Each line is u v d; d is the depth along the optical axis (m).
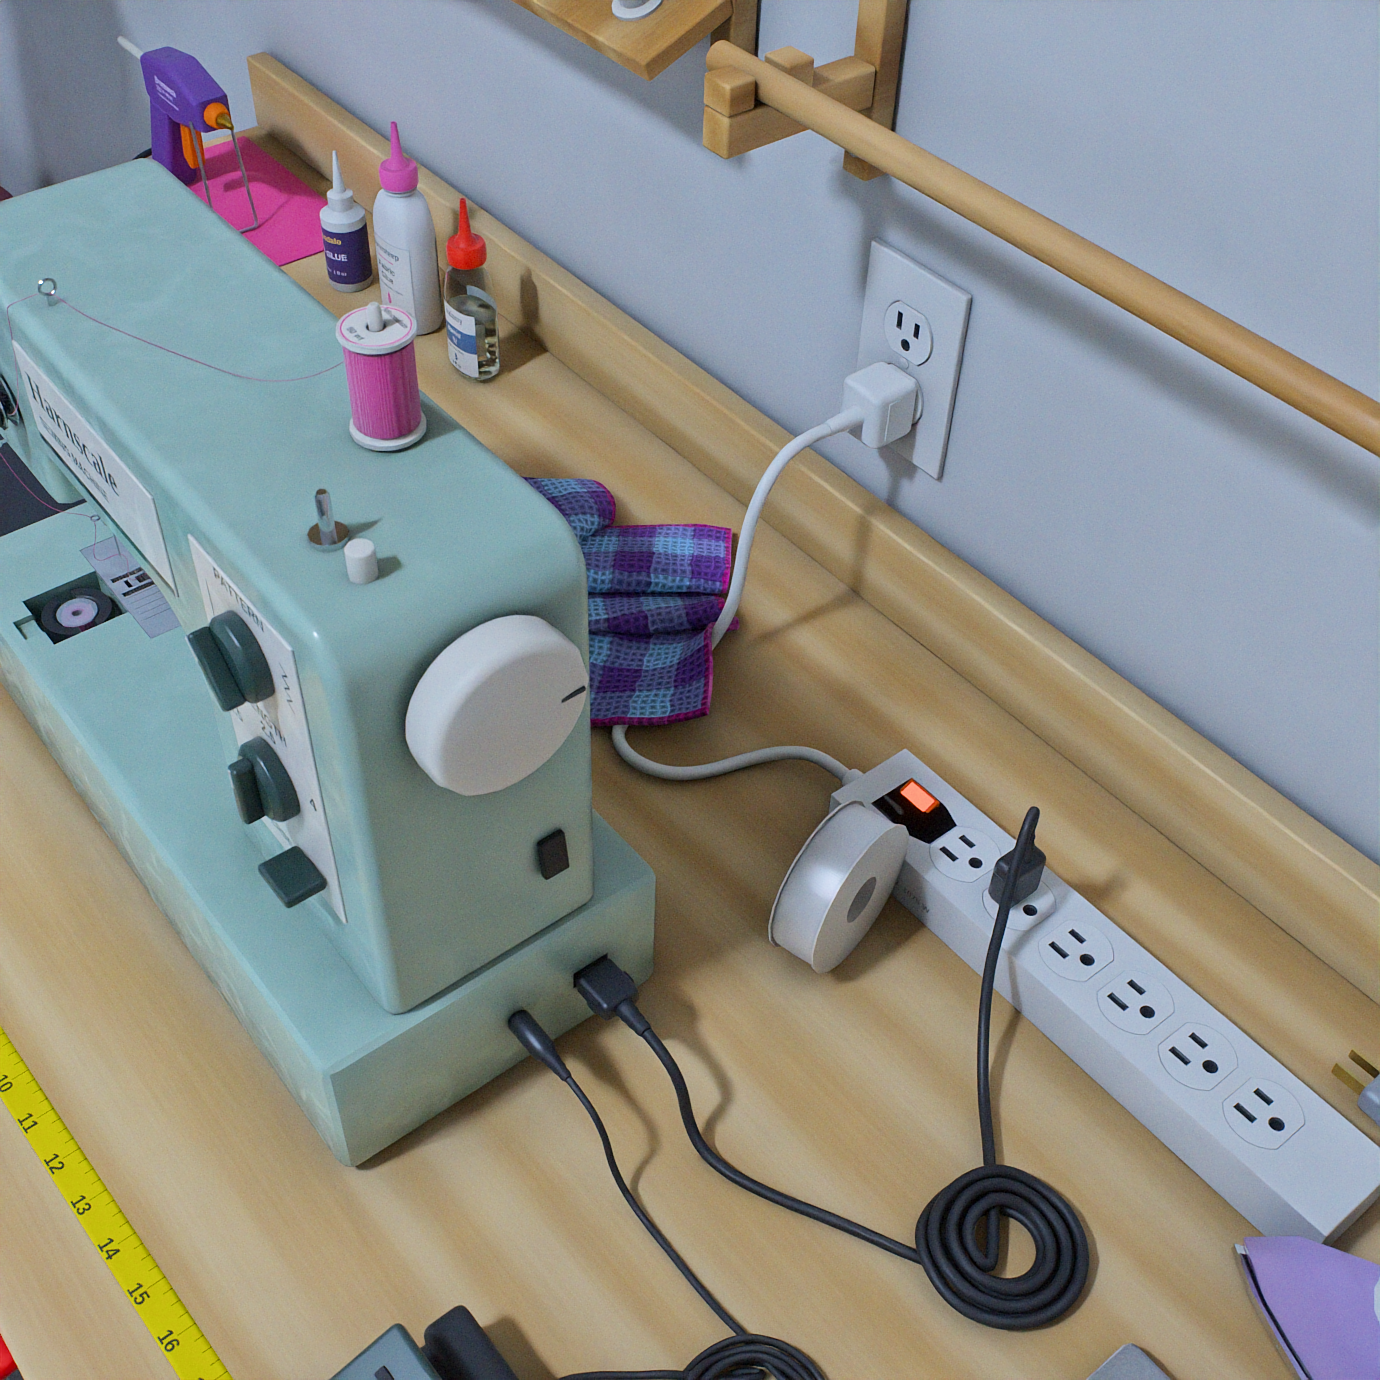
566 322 1.113
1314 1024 0.774
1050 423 0.819
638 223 1.032
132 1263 0.677
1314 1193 0.677
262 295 0.665
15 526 1.000
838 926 0.759
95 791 0.792
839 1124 0.731
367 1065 0.660
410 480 0.582
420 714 0.543
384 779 0.571
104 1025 0.757
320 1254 0.682
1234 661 0.790
